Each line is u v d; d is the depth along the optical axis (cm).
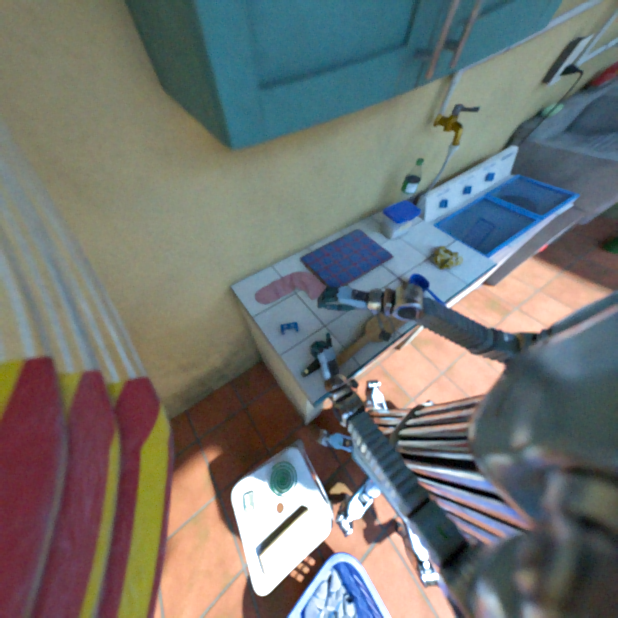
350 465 130.0
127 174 50.7
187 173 56.6
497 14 47.4
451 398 149.4
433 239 105.4
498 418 31.8
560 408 24.4
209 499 122.8
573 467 22.6
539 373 31.7
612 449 20.2
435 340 171.3
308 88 34.5
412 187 100.1
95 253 57.4
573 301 190.1
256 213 75.5
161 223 60.8
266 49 29.9
